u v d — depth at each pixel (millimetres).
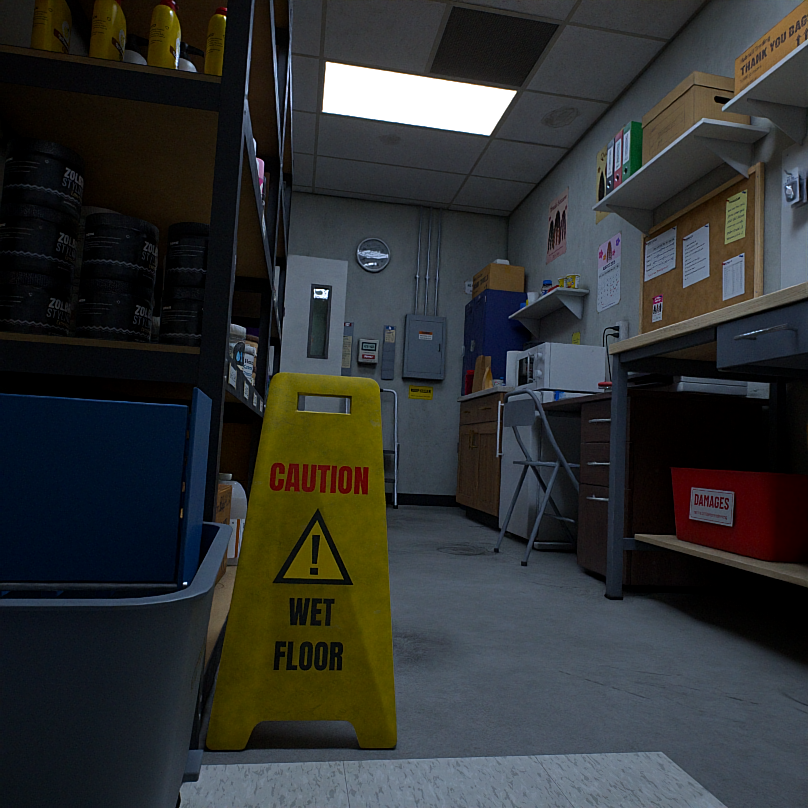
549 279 4737
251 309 2690
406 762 949
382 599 1064
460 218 5742
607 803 865
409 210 5664
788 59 2075
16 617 416
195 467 708
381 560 1086
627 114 3706
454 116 4135
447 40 3380
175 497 670
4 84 1037
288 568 1059
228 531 785
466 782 901
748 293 2570
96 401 658
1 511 632
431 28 3291
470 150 4585
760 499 1704
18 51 952
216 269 978
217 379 968
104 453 657
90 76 968
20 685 417
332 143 4591
